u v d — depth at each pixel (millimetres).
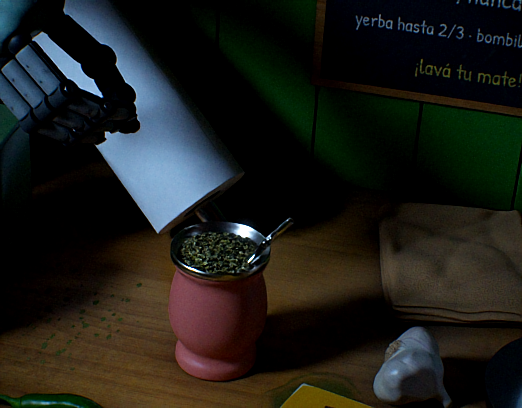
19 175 1055
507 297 1044
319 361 983
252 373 964
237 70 1220
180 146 1076
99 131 897
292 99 1221
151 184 1079
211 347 926
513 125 1177
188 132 1083
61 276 1073
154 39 1225
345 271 1108
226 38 1205
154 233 1149
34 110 872
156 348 986
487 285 1061
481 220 1172
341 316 1042
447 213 1171
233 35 1202
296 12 1173
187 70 1234
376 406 935
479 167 1208
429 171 1224
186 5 1198
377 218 1183
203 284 901
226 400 931
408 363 906
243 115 1244
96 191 1215
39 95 862
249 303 918
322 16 1160
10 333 992
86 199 1199
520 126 1176
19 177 1056
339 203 1222
